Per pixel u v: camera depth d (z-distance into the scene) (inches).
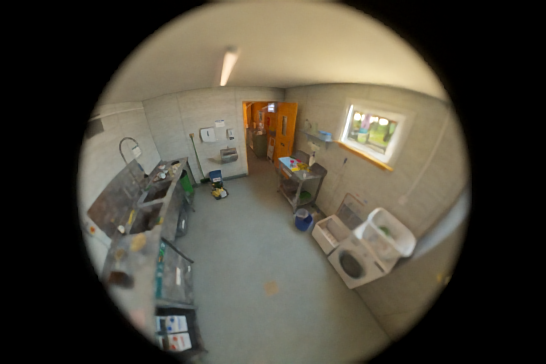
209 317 38.64
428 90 15.77
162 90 48.12
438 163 22.90
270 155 161.68
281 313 43.78
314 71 39.21
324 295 49.96
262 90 91.43
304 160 91.26
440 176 22.90
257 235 79.69
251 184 126.03
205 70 35.35
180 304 31.25
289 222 89.56
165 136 79.08
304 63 31.87
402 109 29.44
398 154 36.65
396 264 32.61
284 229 84.47
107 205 27.92
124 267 23.09
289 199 98.60
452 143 16.39
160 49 11.92
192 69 30.88
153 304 18.90
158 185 65.24
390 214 40.37
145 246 30.51
